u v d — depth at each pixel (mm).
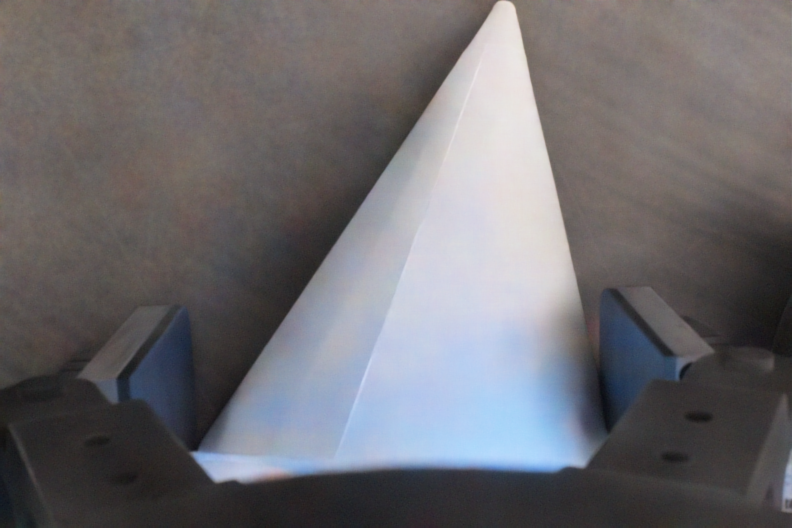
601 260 194
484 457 139
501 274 156
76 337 195
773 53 194
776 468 92
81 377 123
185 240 195
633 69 195
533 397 147
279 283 195
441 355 146
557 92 195
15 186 196
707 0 195
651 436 85
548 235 167
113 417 93
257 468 180
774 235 193
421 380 143
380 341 147
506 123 175
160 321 146
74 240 196
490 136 172
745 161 194
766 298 193
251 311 195
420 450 137
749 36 194
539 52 195
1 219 196
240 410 152
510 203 165
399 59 195
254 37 196
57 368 195
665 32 195
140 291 195
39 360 195
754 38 194
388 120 195
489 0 195
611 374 154
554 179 194
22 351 195
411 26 196
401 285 153
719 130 194
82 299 195
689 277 193
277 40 196
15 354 195
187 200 195
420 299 151
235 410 153
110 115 196
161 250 195
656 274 194
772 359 114
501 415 143
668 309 144
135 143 196
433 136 173
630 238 194
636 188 194
